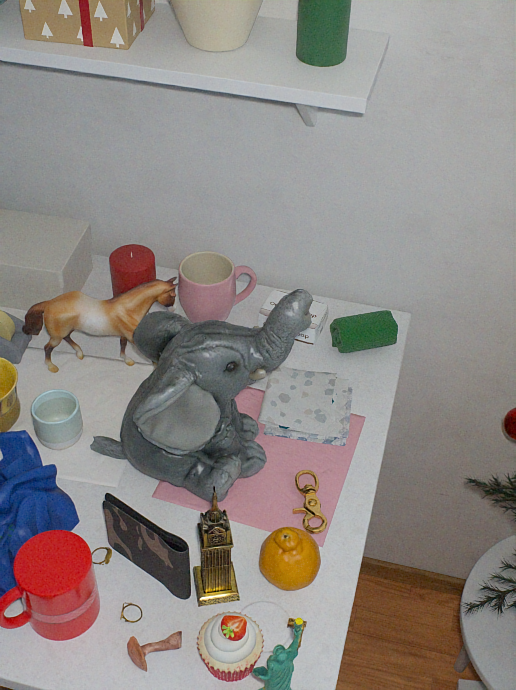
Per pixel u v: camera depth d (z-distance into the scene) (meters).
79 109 1.290
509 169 1.182
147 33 1.079
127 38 1.034
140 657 0.908
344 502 1.097
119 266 1.304
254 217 1.341
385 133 1.193
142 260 1.316
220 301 1.280
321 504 1.093
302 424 1.178
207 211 1.356
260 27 1.100
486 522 1.682
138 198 1.373
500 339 1.379
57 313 1.163
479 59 1.093
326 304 1.370
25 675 0.922
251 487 1.109
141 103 1.257
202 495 1.068
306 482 1.117
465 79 1.115
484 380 1.444
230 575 0.970
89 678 0.922
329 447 1.160
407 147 1.199
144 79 1.024
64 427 1.111
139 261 1.314
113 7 1.010
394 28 1.094
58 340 1.196
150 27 1.091
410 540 1.778
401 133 1.187
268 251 1.378
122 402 1.208
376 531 1.787
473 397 1.475
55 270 1.269
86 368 1.253
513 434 1.276
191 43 1.047
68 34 1.043
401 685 1.699
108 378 1.240
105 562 1.016
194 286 1.261
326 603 0.994
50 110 1.304
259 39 1.075
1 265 1.280
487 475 1.594
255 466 1.100
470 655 1.306
